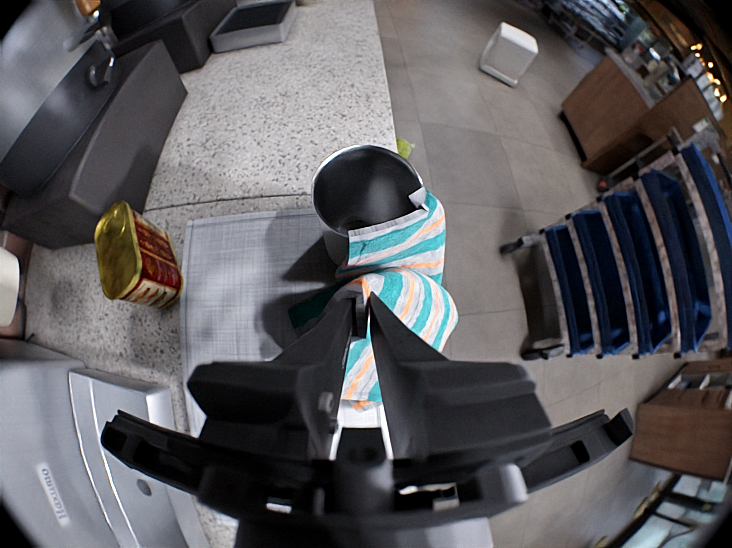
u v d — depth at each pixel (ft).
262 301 0.819
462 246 4.201
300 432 0.174
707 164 0.997
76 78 0.292
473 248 4.217
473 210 4.388
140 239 0.598
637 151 3.878
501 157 4.799
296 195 0.938
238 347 0.776
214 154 0.933
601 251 2.747
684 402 2.525
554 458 0.165
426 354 0.247
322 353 0.247
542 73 6.304
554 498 3.255
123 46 0.632
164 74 0.739
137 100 0.628
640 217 2.296
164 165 0.900
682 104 1.779
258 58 1.106
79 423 0.481
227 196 0.897
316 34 1.204
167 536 0.497
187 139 0.940
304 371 0.173
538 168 4.902
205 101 1.001
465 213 4.352
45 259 0.699
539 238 3.755
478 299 4.028
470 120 4.953
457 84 5.256
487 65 5.345
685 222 1.576
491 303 4.038
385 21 5.846
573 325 2.929
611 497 3.225
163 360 0.735
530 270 4.267
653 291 2.050
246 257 0.845
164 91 0.788
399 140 4.077
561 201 4.780
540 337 4.006
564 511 3.158
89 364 0.660
